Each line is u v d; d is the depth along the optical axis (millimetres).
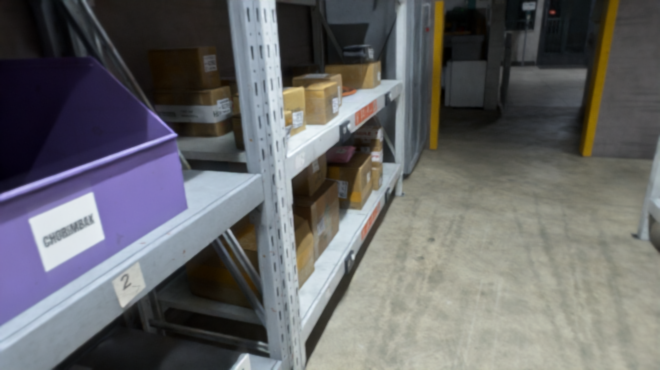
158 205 617
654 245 1829
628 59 2781
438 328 1385
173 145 639
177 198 656
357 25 2463
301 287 1286
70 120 693
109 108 659
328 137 1198
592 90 2941
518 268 1704
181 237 616
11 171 782
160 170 616
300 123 1163
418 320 1428
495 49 4632
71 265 487
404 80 2289
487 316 1432
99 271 509
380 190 2036
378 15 2407
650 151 2924
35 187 432
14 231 422
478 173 2814
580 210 2198
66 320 447
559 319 1402
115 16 1101
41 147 736
